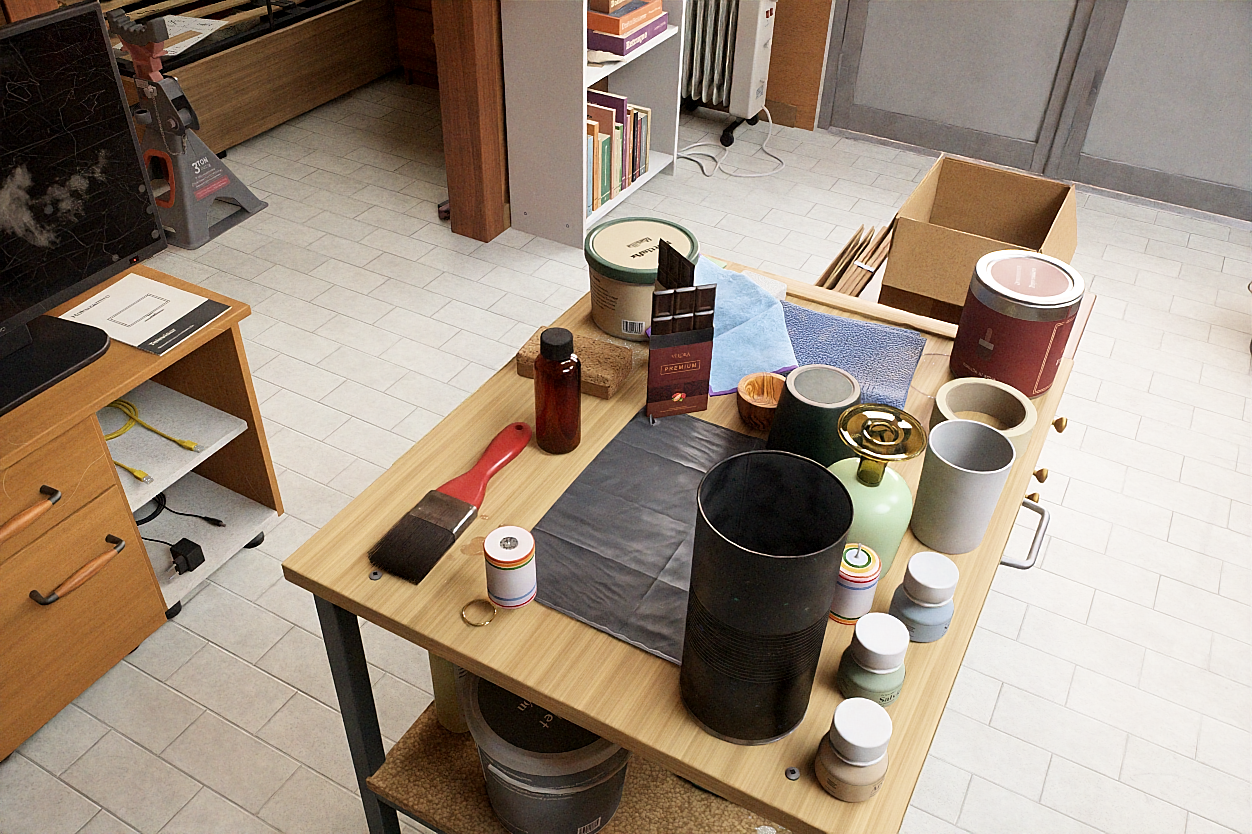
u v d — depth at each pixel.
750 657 0.700
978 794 1.575
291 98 3.414
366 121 3.497
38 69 1.382
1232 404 2.369
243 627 1.791
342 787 1.557
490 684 0.988
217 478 1.953
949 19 3.164
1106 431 2.279
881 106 3.413
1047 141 3.205
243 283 2.669
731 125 3.409
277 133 3.402
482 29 2.531
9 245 1.426
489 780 1.003
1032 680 1.745
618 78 3.132
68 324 1.555
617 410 1.072
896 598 0.842
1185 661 1.785
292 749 1.606
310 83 3.467
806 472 0.714
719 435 1.042
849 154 3.387
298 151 3.298
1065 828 1.535
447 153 2.757
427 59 3.628
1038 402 1.101
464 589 0.875
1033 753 1.634
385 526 0.931
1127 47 2.970
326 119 3.501
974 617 0.865
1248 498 2.118
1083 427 2.288
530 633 0.840
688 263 1.016
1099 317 2.646
